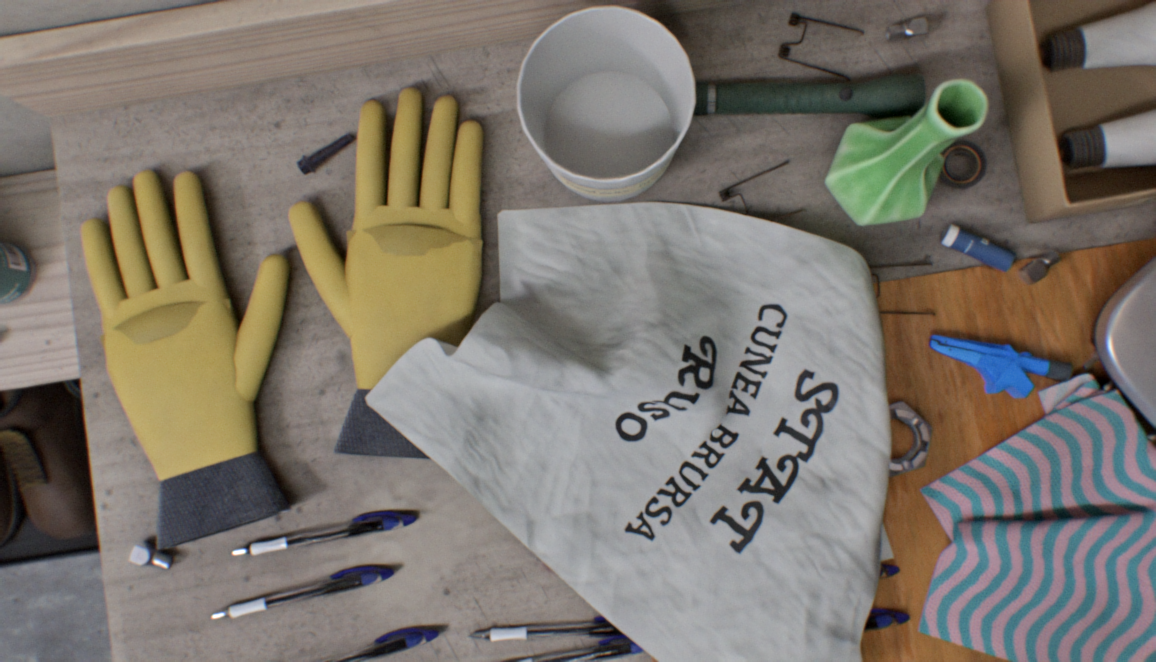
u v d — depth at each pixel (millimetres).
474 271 669
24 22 603
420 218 673
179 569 684
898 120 641
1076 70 691
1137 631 658
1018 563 652
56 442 1518
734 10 704
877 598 669
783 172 695
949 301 683
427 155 677
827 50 701
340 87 707
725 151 697
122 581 684
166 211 685
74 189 706
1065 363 667
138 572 684
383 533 681
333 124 705
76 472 1535
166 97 705
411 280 663
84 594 1589
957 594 665
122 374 666
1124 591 661
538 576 677
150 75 661
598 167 695
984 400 677
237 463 666
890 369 680
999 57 689
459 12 640
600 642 668
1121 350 621
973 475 670
